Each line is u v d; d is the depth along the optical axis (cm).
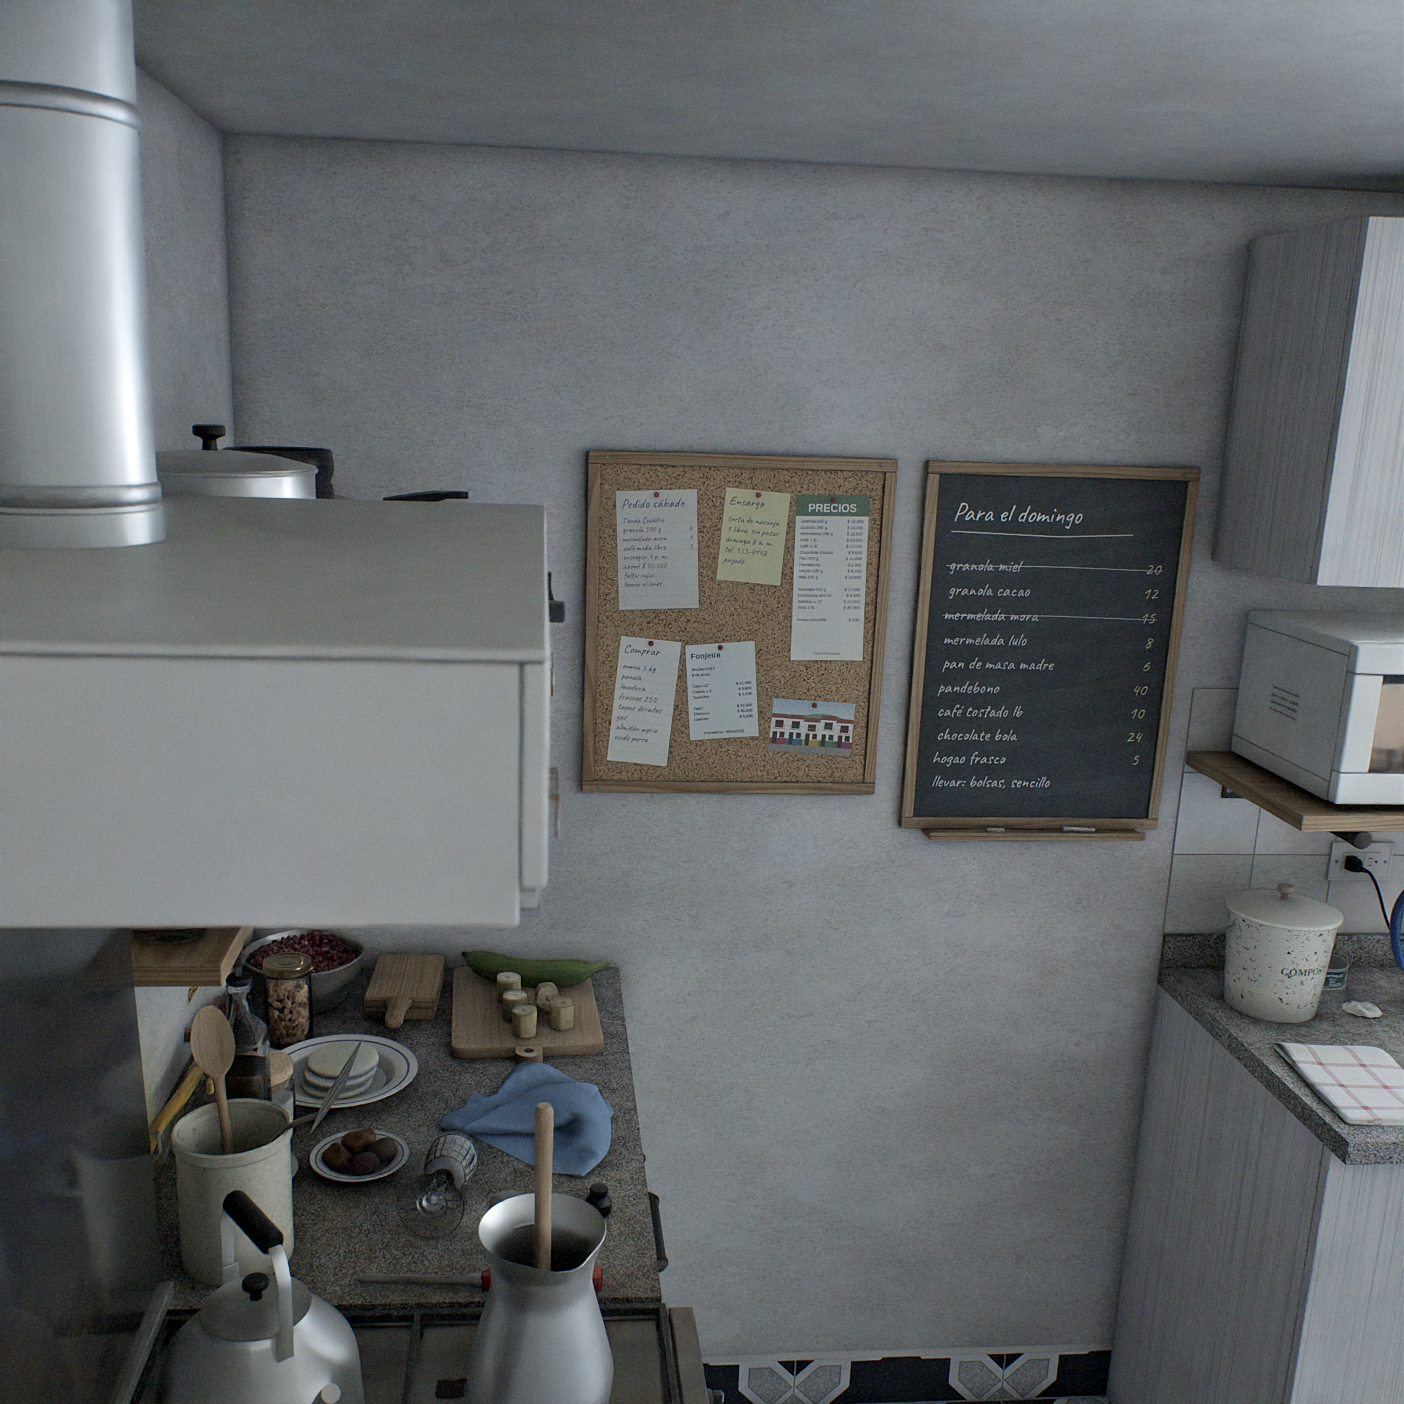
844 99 167.6
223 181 207.2
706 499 223.7
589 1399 126.9
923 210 217.2
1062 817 242.3
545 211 212.3
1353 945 252.9
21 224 82.3
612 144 203.6
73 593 69.2
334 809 59.5
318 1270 157.2
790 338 220.1
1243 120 171.7
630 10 131.7
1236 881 249.2
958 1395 269.7
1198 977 247.1
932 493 226.3
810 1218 258.3
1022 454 227.7
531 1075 196.8
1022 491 228.0
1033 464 226.6
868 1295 263.4
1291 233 210.4
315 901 60.4
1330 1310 204.0
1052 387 225.5
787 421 223.1
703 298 217.4
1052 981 251.1
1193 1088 238.6
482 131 196.8
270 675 57.9
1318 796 211.0
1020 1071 254.9
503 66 156.5
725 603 228.1
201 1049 161.9
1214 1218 230.7
